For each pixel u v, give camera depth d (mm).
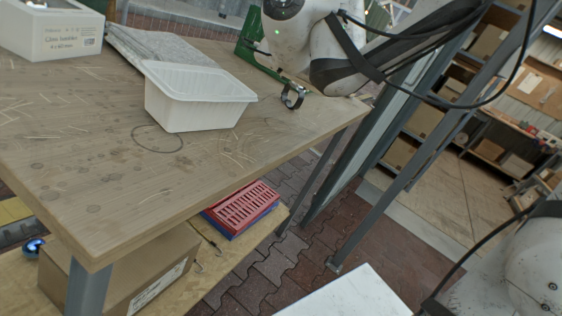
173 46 682
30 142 336
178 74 515
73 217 283
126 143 405
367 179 2838
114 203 316
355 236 1561
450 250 2398
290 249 1635
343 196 2385
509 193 4812
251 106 714
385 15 9811
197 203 374
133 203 327
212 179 421
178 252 905
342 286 611
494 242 2903
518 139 5385
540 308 243
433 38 403
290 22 462
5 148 315
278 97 863
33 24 442
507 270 273
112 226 293
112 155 375
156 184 366
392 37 400
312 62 501
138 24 3780
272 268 1472
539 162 5289
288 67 597
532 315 251
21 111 370
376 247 2001
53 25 471
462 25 385
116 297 728
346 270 1690
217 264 1136
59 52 506
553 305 234
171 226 351
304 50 561
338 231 1965
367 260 1845
